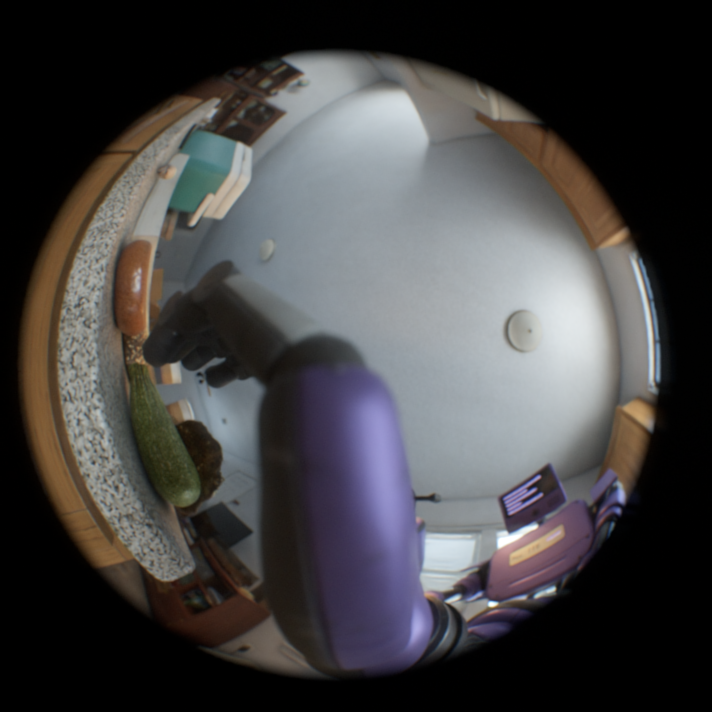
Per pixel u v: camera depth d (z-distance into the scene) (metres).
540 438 0.843
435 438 1.384
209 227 3.456
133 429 0.106
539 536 0.205
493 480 1.088
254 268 2.376
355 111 0.915
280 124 1.310
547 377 0.807
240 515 1.759
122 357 0.128
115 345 0.097
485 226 0.867
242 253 2.537
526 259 0.754
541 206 0.485
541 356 0.826
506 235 0.792
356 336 1.658
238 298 0.051
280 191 1.890
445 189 0.929
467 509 1.109
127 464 0.058
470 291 1.073
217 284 0.058
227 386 3.461
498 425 1.071
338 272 1.644
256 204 2.221
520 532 0.580
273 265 2.133
